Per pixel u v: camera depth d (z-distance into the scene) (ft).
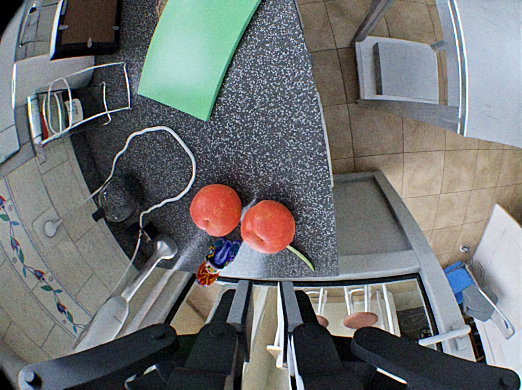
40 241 0.557
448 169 3.367
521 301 1.743
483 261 3.764
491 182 3.162
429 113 0.896
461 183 3.431
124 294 0.900
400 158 3.525
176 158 1.012
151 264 1.193
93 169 1.150
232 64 0.717
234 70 0.732
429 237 4.333
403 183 3.776
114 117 0.918
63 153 0.833
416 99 2.492
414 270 1.585
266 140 0.888
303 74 0.708
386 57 2.035
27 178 0.474
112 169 1.131
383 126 3.286
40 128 0.332
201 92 0.770
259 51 0.675
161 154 1.014
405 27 2.144
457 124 0.624
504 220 2.950
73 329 0.645
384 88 2.289
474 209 3.644
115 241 1.387
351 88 3.049
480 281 3.747
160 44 0.637
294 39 0.629
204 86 0.754
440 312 1.072
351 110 3.262
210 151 0.959
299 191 0.996
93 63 0.680
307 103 0.772
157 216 1.299
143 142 0.989
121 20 0.533
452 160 3.244
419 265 1.562
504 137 0.507
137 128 0.944
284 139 0.872
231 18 0.569
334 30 2.513
